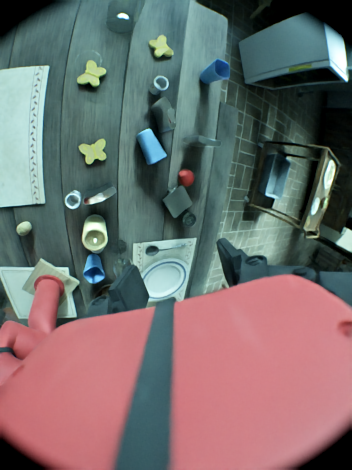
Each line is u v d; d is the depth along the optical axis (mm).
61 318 649
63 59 267
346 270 3751
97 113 389
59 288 543
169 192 589
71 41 244
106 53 304
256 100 1297
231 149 964
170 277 784
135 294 107
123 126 438
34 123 321
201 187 647
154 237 664
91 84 333
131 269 116
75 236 529
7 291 482
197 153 574
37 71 250
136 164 510
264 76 949
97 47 284
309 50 522
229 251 86
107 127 421
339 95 1343
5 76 212
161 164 543
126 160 491
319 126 1862
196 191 647
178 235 707
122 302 91
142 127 461
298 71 704
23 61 217
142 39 312
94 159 450
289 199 2246
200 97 475
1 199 361
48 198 438
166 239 692
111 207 541
